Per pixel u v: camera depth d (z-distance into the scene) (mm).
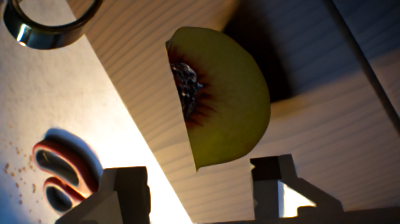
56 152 548
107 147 519
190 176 346
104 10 344
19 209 657
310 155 290
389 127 258
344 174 281
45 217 626
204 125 280
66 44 235
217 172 332
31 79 556
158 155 356
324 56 267
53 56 524
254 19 283
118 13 337
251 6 282
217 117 279
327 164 285
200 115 279
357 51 257
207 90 279
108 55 354
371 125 263
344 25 257
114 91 489
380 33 246
